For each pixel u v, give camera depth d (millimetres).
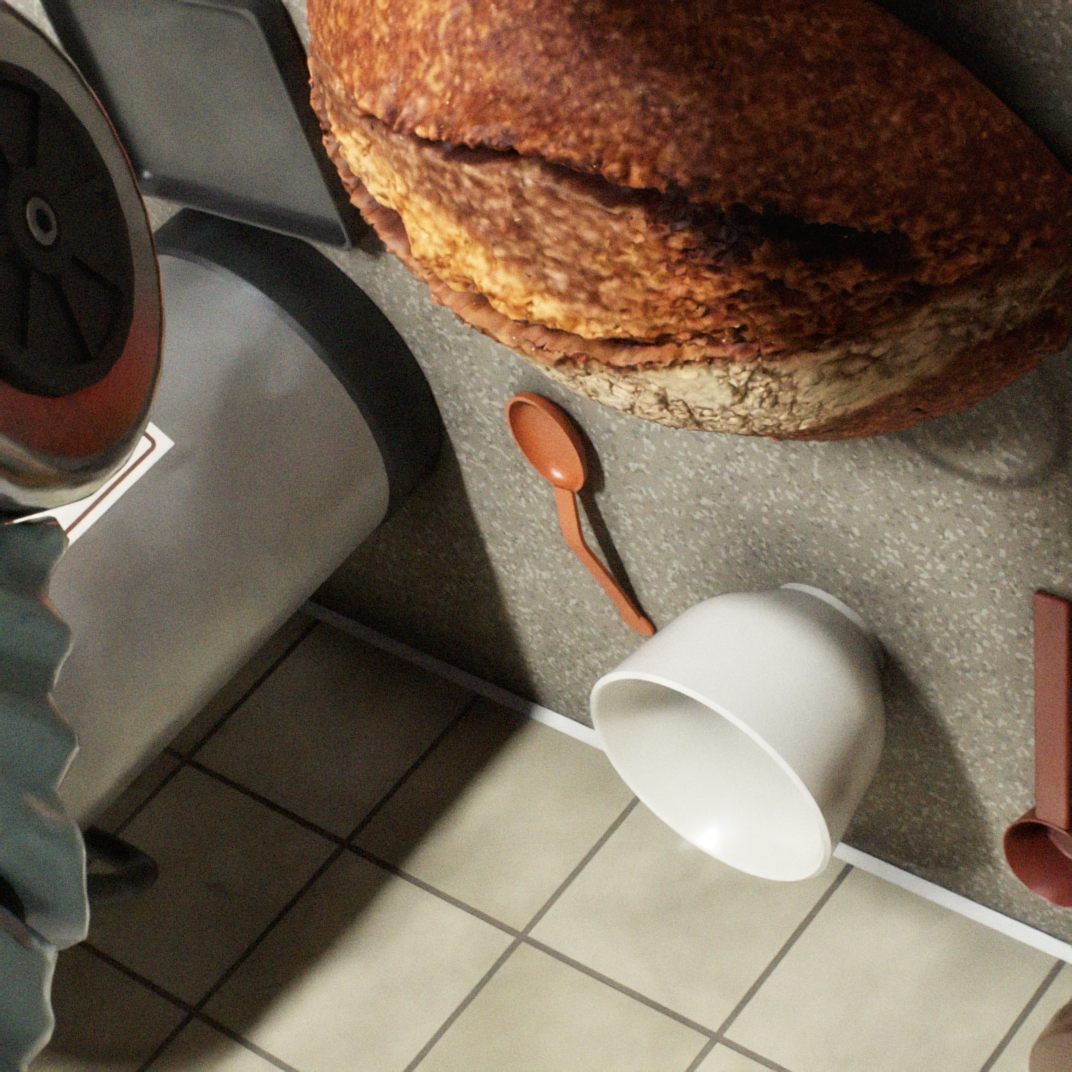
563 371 789
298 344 1003
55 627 440
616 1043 1041
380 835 1145
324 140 825
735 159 695
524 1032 1055
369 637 1228
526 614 1120
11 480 423
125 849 1042
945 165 694
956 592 903
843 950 1047
